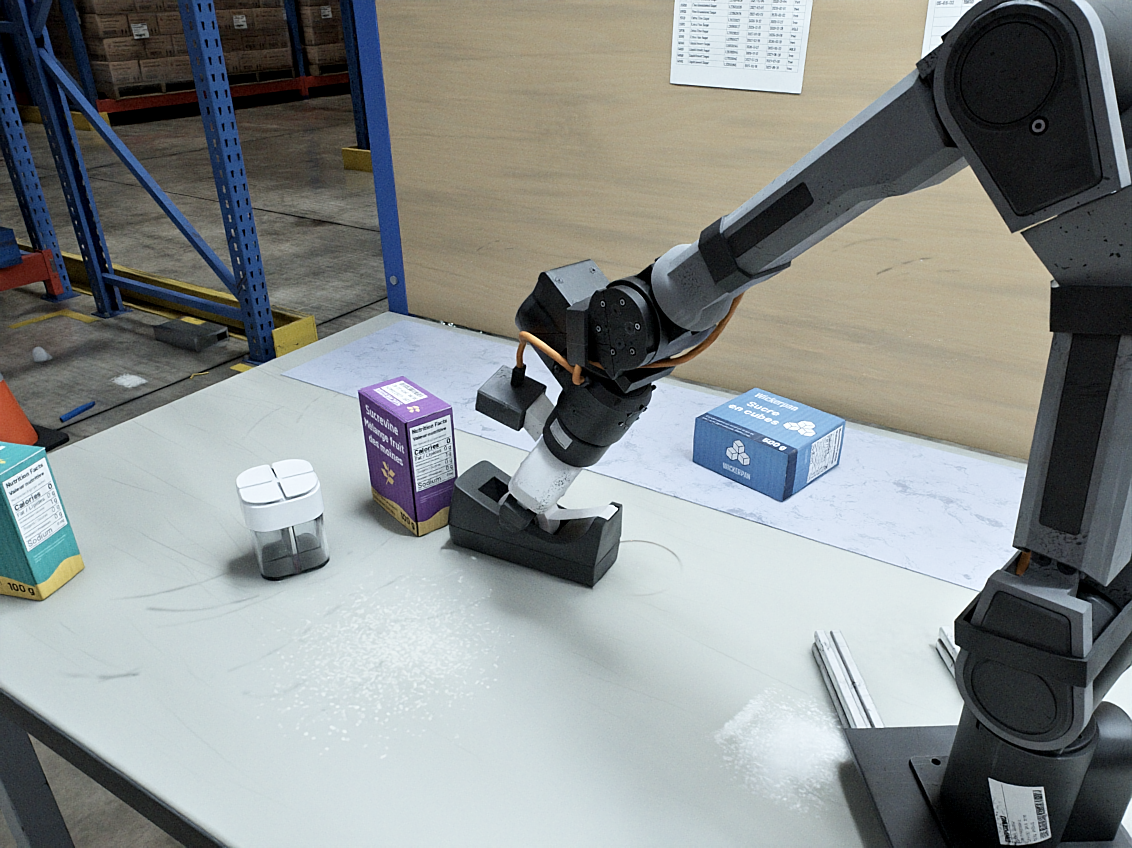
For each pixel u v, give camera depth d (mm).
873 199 423
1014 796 460
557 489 667
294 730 602
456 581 748
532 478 665
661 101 979
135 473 913
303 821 538
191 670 655
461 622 701
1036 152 340
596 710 617
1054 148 335
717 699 626
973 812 482
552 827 533
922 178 400
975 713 449
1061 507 397
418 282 1296
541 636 686
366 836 529
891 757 546
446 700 626
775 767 573
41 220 3801
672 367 615
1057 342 380
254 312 3209
